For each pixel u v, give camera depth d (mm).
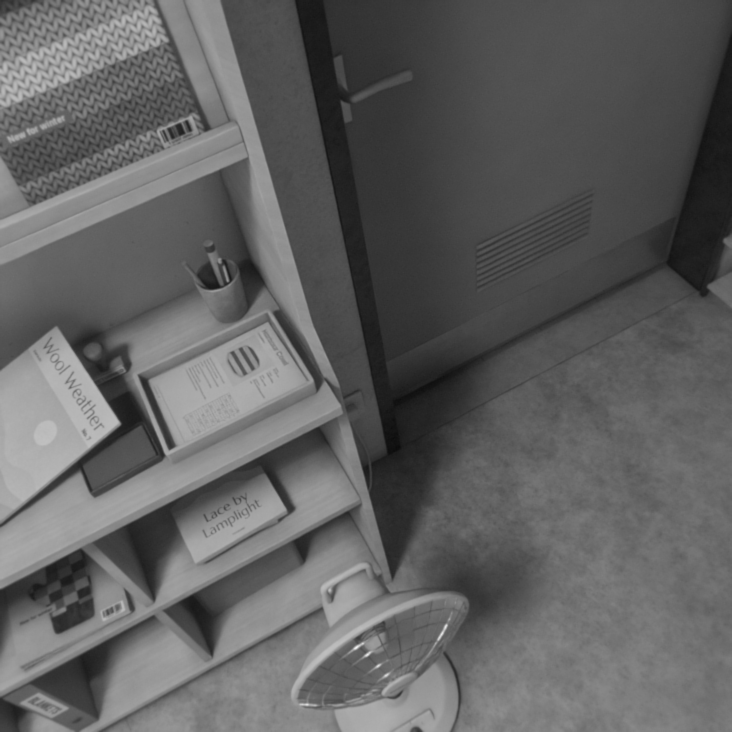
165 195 1123
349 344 1602
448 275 1815
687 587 1696
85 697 1602
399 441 1987
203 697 1711
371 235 1597
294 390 1081
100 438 1045
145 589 1344
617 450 1922
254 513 1397
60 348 1121
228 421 1066
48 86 765
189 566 1398
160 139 831
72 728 1584
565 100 1582
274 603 1714
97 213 814
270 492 1418
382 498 1940
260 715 1669
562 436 1969
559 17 1420
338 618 1197
